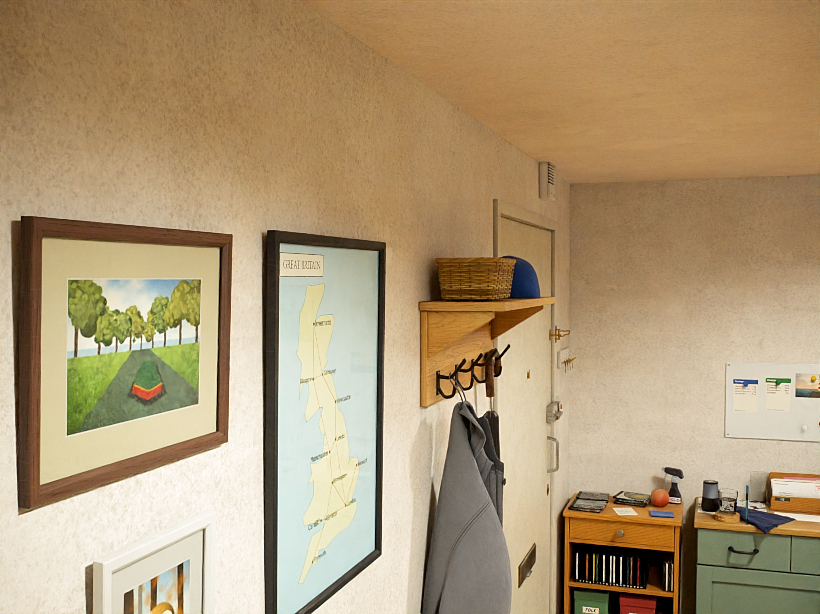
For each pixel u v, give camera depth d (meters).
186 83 1.066
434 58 1.720
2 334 0.789
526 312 2.455
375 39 1.582
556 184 3.633
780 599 3.352
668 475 3.874
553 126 2.491
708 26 1.493
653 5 1.380
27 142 0.816
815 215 3.629
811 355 3.653
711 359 3.795
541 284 3.326
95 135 0.908
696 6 1.383
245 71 1.201
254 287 1.232
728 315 3.764
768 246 3.698
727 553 3.408
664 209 3.842
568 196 3.942
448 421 2.156
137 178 0.976
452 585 1.894
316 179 1.422
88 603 0.902
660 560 3.868
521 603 3.035
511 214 2.747
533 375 3.192
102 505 0.923
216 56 1.130
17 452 0.807
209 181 1.118
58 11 0.851
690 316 3.820
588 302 3.973
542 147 2.889
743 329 3.745
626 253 3.906
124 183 0.955
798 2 1.355
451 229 2.165
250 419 1.224
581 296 3.983
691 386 3.828
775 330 3.700
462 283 1.927
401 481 1.830
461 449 1.940
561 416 3.810
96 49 0.907
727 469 3.786
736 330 3.755
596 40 1.587
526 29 1.518
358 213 1.593
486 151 2.496
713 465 3.806
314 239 1.358
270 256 1.242
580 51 1.665
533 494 3.218
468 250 2.319
